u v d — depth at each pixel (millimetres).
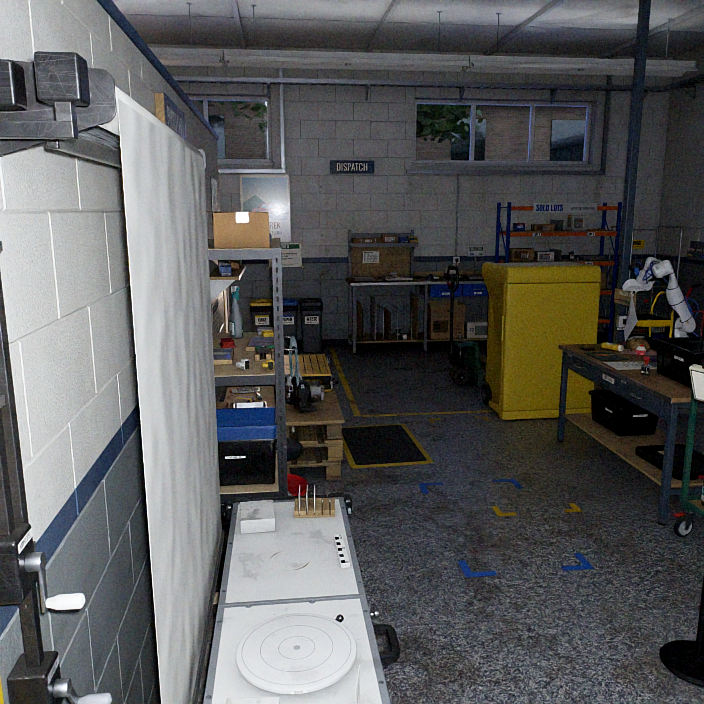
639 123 4836
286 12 6686
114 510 1780
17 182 1176
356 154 8451
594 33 7507
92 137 1252
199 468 1902
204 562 1958
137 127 1174
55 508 1324
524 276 5495
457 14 6767
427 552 3519
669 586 3196
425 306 8363
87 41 1643
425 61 6637
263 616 1850
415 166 8569
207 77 7873
